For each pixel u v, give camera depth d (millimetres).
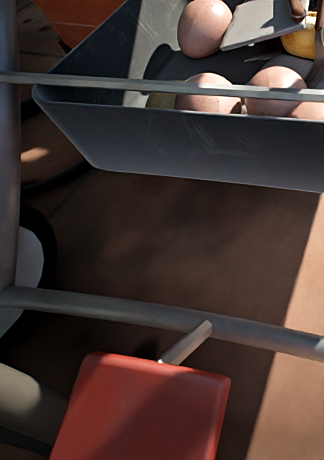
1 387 302
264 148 340
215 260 487
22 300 404
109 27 455
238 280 467
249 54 527
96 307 385
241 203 535
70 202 581
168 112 338
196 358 423
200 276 477
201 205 543
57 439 297
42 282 479
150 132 362
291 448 368
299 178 358
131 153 391
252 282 463
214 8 508
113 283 490
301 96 320
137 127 361
